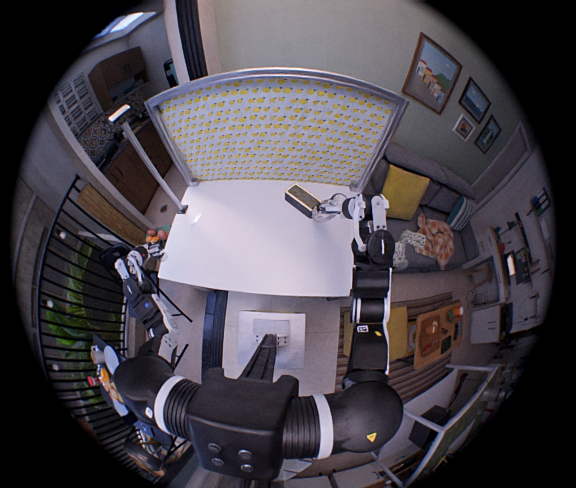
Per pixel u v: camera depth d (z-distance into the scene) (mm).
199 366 982
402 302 1229
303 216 773
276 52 479
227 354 1058
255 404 109
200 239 712
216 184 859
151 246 415
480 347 718
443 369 799
